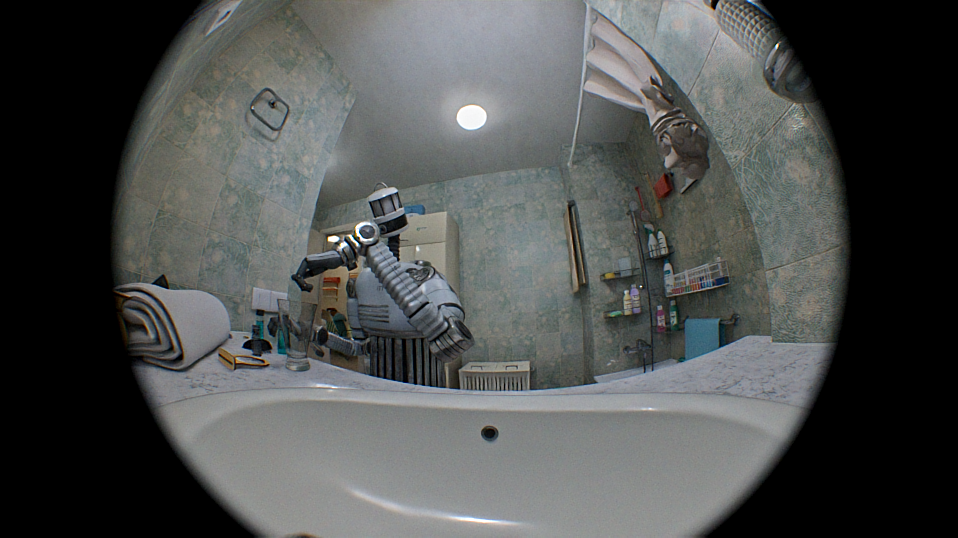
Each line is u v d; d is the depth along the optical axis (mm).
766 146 140
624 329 1343
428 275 719
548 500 133
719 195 723
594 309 1443
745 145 186
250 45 362
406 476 173
